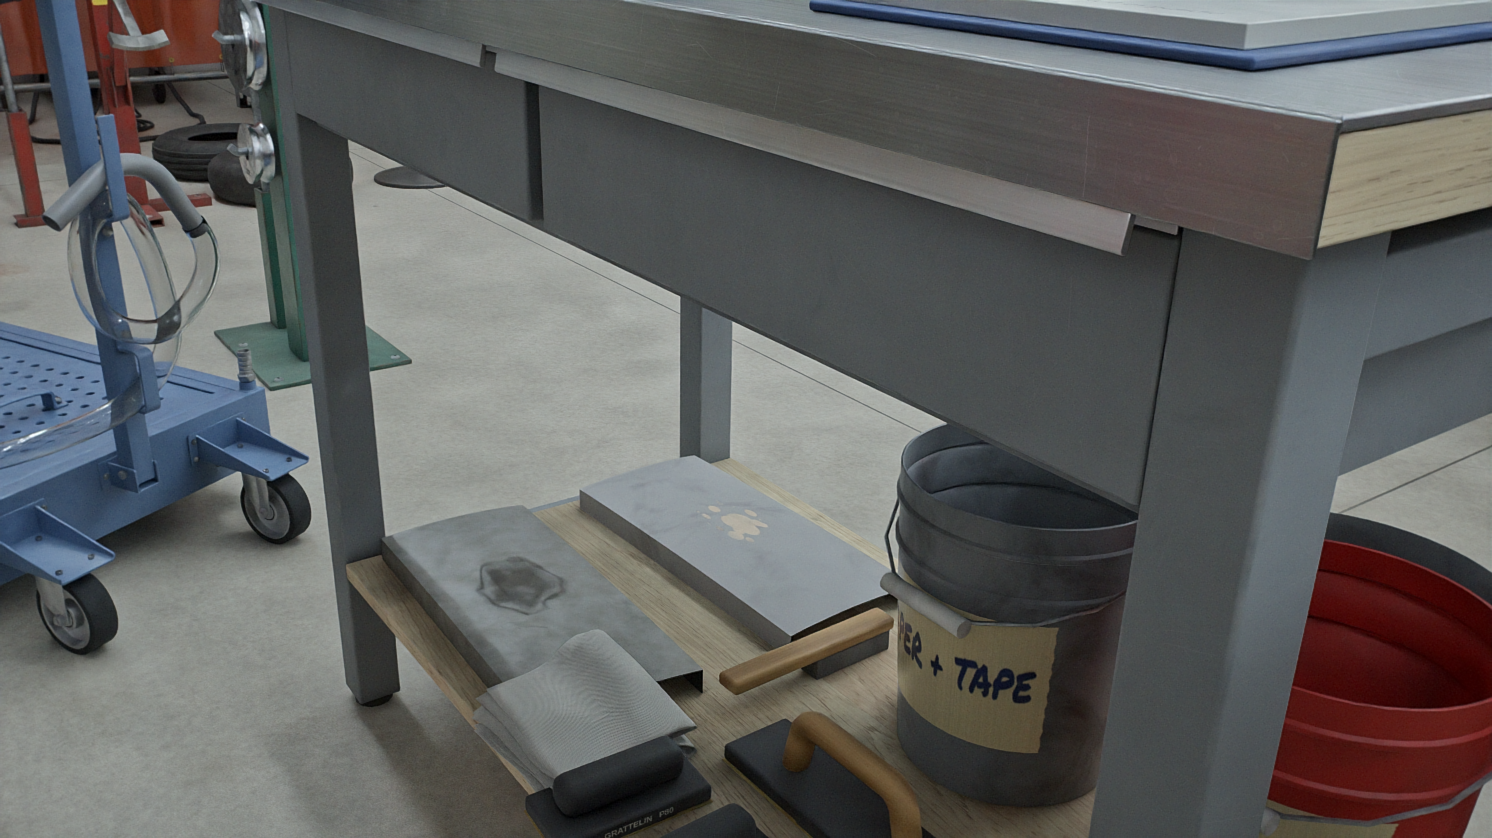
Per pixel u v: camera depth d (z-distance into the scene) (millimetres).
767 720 1190
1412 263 469
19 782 1396
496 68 808
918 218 567
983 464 1182
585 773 1039
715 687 1237
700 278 721
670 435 2280
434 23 813
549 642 1240
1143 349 482
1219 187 381
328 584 1789
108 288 1626
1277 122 362
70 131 1547
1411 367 569
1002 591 1001
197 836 1324
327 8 1037
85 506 1718
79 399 1918
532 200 879
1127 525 979
